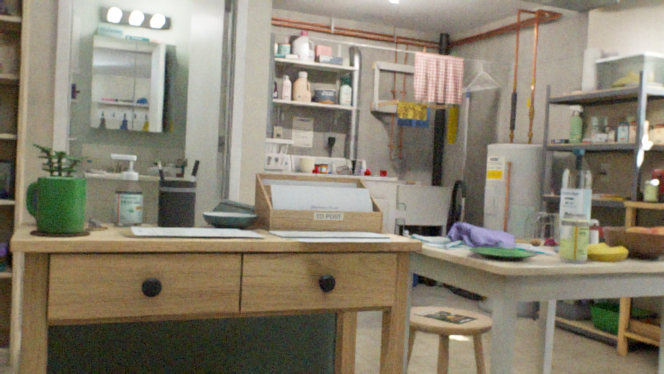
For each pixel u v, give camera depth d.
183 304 1.136
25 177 3.021
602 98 4.104
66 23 3.049
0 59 2.930
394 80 5.720
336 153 5.564
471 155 5.559
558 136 4.591
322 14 5.401
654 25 3.875
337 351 1.565
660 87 3.590
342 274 1.258
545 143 4.229
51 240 1.041
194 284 1.142
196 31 4.054
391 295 1.305
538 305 4.395
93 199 4.352
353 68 5.296
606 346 3.673
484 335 3.790
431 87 4.784
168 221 1.319
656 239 1.678
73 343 1.427
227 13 3.482
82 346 1.434
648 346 3.721
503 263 1.492
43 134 3.043
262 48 3.455
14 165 2.868
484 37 5.326
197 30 4.029
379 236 1.336
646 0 3.935
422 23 5.536
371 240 1.282
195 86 4.023
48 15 3.028
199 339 1.544
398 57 5.765
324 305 1.246
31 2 2.996
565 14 4.570
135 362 1.486
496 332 1.508
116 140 4.835
